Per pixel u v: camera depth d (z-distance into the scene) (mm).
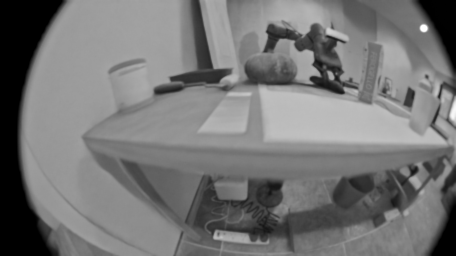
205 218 741
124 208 289
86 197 154
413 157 85
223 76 407
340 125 141
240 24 1505
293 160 108
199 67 887
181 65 642
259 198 856
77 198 123
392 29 732
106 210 212
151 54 392
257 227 686
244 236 615
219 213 778
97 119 215
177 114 184
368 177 630
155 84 462
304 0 1104
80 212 118
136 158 138
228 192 786
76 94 132
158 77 472
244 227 690
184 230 448
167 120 167
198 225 693
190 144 115
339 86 294
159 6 315
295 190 907
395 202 497
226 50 958
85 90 159
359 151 95
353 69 1568
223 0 936
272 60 304
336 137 117
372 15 802
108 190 240
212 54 688
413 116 121
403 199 374
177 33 523
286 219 714
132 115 207
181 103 236
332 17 1157
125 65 179
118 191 280
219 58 744
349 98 283
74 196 115
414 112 116
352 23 1092
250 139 119
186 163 126
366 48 193
